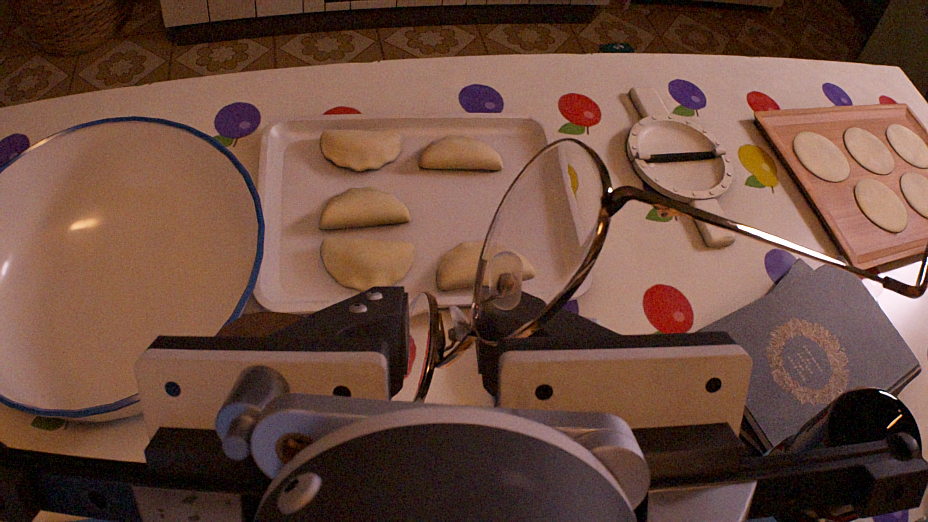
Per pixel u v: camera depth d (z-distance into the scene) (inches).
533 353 4.36
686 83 29.54
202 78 26.08
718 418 4.43
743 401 4.40
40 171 19.16
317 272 21.43
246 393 3.86
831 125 29.15
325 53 73.21
